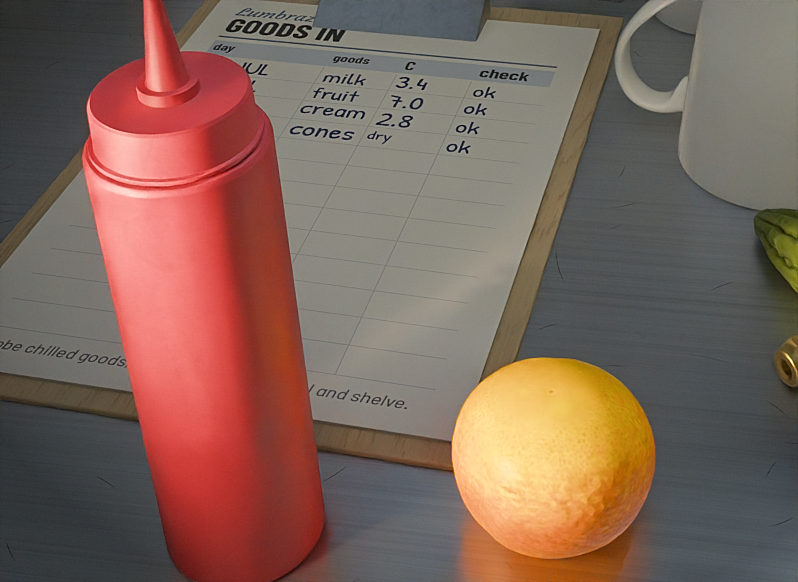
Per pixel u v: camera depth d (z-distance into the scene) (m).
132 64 0.418
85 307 0.586
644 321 0.569
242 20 0.786
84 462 0.520
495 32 0.762
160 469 0.450
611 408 0.460
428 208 0.631
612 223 0.623
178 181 0.390
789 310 0.571
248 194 0.401
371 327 0.567
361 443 0.516
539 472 0.445
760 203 0.623
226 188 0.395
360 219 0.627
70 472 0.516
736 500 0.490
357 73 0.732
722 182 0.629
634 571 0.467
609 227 0.621
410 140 0.678
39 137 0.704
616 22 0.768
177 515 0.457
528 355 0.555
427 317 0.570
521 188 0.641
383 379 0.541
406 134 0.682
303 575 0.472
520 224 0.618
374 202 0.637
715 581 0.463
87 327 0.575
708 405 0.528
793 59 0.593
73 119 0.716
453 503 0.495
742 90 0.606
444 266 0.597
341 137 0.683
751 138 0.612
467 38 0.756
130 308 0.416
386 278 0.592
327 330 0.566
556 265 0.601
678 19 0.756
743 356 0.549
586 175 0.655
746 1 0.591
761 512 0.485
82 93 0.737
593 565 0.470
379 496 0.499
